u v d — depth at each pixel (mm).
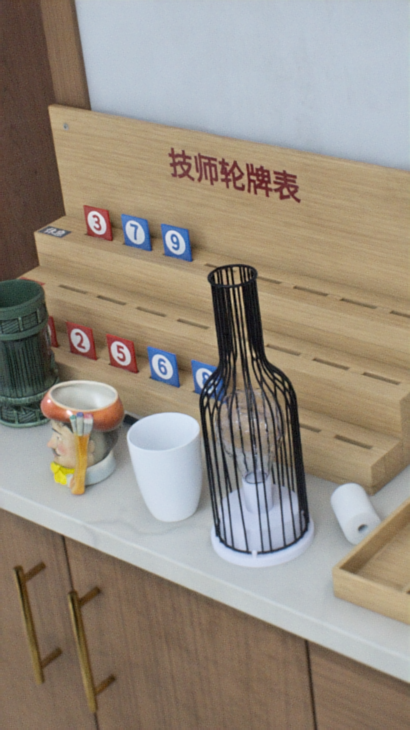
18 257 3379
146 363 1974
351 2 1747
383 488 1736
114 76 2045
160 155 2005
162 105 2008
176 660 1765
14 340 1894
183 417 1731
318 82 1824
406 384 1756
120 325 1994
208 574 1631
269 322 1904
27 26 3256
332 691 1603
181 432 1739
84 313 2032
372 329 1797
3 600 1961
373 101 1783
